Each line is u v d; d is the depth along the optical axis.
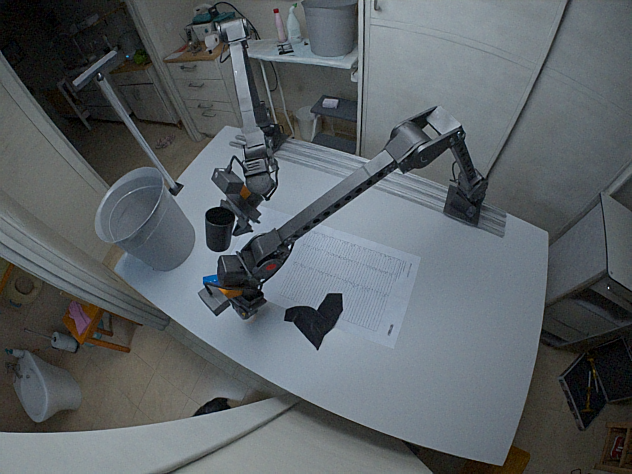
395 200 0.962
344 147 1.766
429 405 0.638
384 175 0.531
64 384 1.161
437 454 1.077
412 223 0.913
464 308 0.760
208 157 1.148
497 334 0.708
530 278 0.779
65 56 2.428
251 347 0.755
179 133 2.426
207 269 0.884
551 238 1.342
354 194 0.544
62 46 2.226
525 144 0.991
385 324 0.762
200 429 0.309
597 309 0.783
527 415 1.089
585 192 0.966
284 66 1.815
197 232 0.958
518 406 0.592
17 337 1.015
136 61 1.718
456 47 0.784
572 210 1.098
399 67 0.975
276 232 0.576
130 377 1.349
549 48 0.599
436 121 0.486
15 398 0.944
